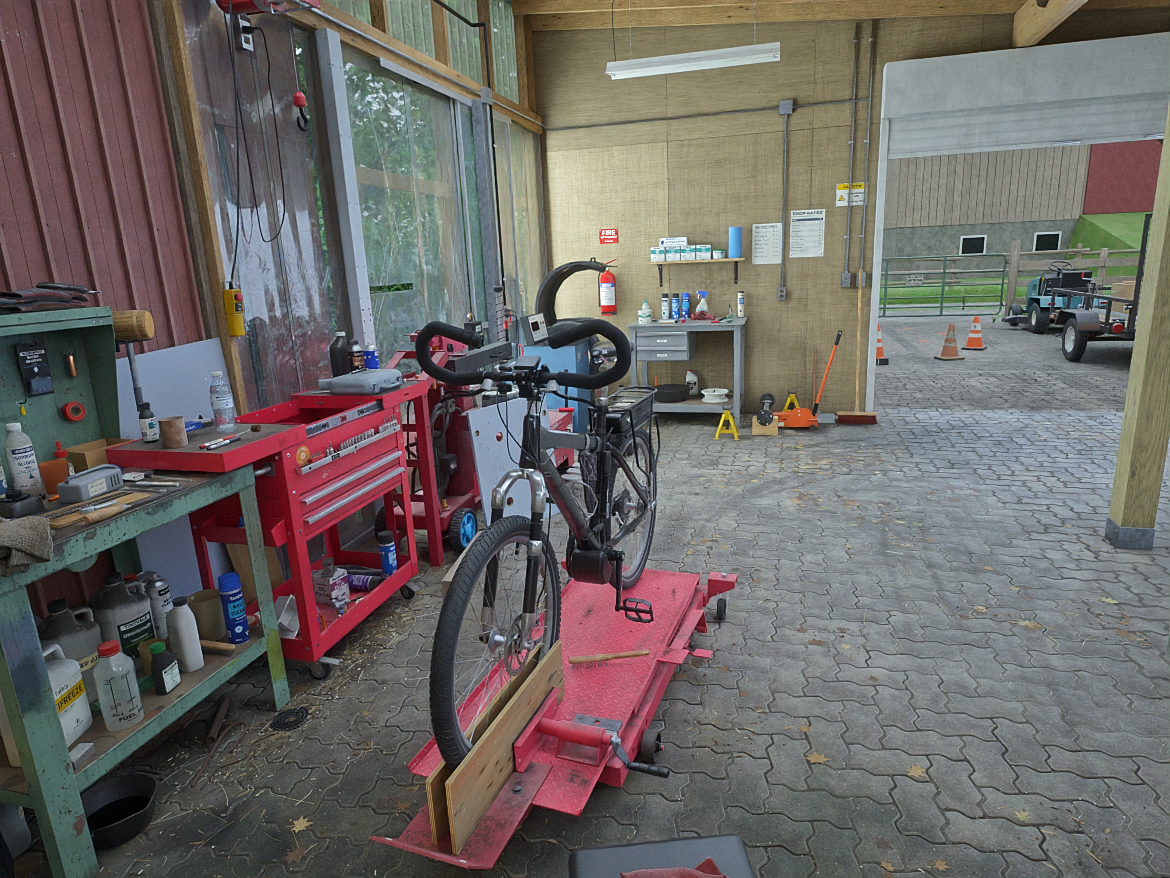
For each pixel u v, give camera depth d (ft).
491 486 12.497
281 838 6.239
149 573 8.190
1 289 7.029
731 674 8.363
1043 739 7.045
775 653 8.758
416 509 12.232
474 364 12.629
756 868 5.726
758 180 20.000
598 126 20.709
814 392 20.921
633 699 7.054
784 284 20.506
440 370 6.355
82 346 7.665
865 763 6.829
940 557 11.221
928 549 11.543
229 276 9.882
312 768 7.134
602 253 21.681
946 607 9.690
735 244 19.956
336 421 8.736
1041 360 28.902
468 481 12.981
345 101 11.609
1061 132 17.648
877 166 19.127
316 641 8.374
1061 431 18.181
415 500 11.517
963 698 7.732
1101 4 16.862
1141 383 10.634
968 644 8.799
